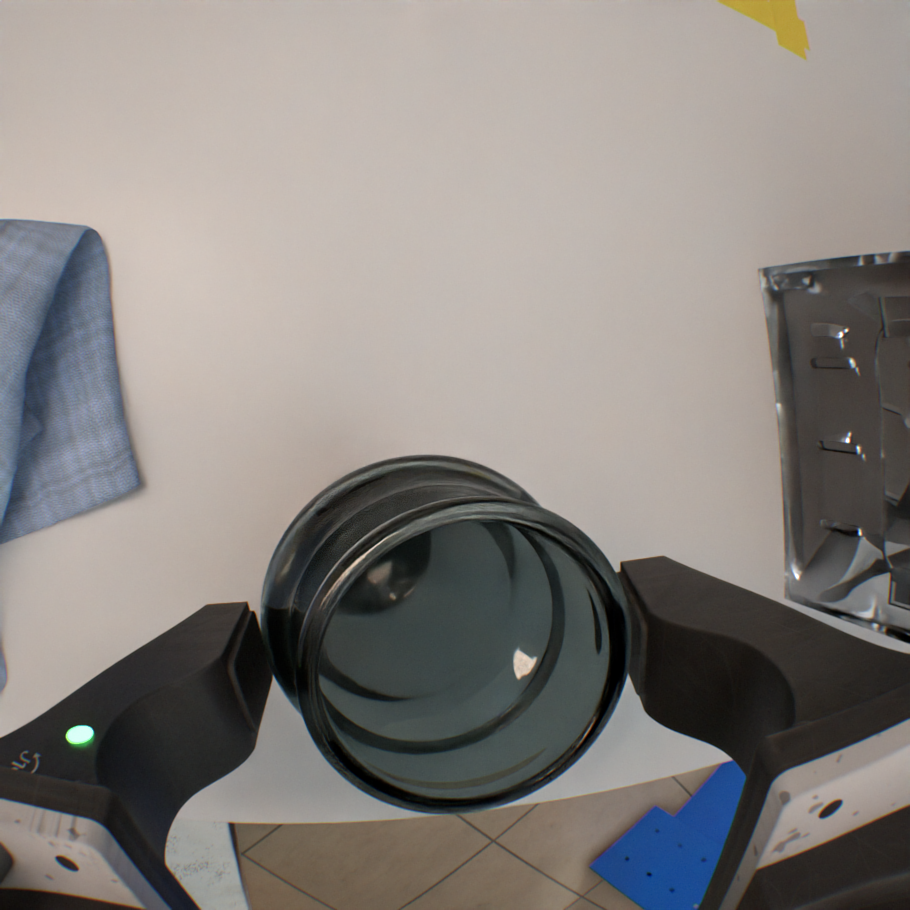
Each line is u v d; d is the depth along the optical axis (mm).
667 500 220
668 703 109
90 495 162
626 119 203
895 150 250
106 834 56
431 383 193
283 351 181
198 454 177
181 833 488
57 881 56
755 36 218
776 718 86
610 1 197
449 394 195
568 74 196
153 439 173
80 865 54
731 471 227
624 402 212
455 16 183
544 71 193
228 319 175
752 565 235
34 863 55
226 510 180
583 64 197
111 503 171
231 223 172
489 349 197
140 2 152
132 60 156
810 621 96
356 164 180
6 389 133
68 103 151
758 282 224
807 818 54
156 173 164
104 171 159
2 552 161
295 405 183
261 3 165
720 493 227
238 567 183
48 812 56
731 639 97
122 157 160
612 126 202
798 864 55
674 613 106
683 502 222
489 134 191
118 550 172
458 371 195
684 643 103
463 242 192
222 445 178
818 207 232
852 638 88
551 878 1174
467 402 197
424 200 187
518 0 188
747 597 107
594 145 201
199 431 176
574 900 1204
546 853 1160
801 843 56
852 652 85
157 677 102
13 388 134
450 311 193
